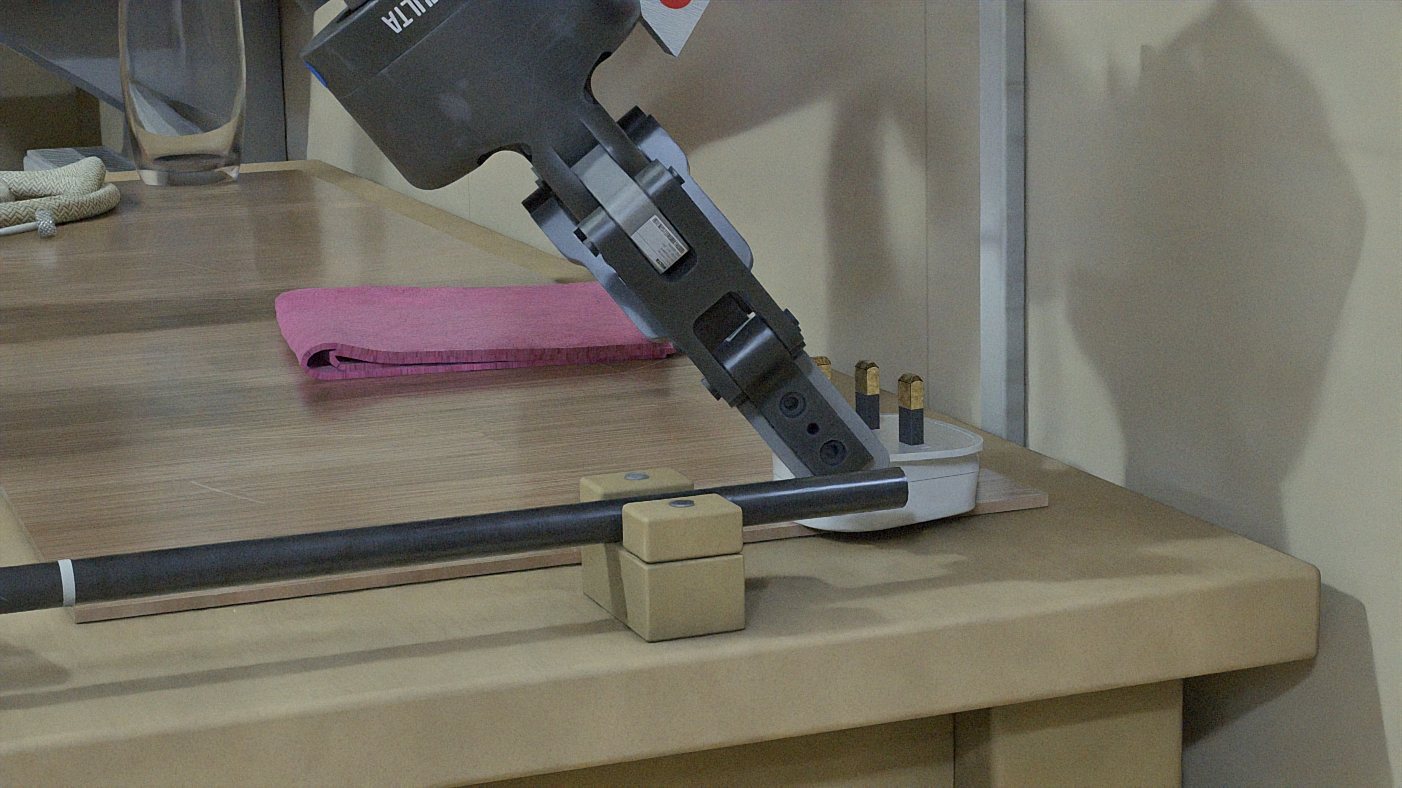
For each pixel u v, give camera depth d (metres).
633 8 0.644
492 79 0.623
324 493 0.726
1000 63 0.779
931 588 0.629
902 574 0.642
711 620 0.594
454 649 0.589
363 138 1.546
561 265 1.154
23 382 0.897
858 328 0.911
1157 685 0.665
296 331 0.933
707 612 0.594
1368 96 0.624
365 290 1.005
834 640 0.596
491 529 0.593
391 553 0.585
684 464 0.750
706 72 1.023
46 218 1.249
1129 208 0.732
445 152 0.634
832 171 0.920
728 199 1.014
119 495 0.729
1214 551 0.656
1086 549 0.661
